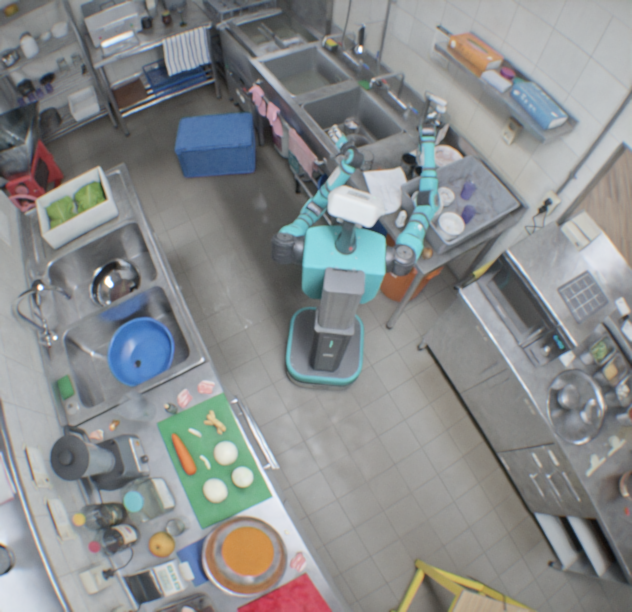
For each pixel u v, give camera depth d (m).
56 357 1.572
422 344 2.400
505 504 2.066
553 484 1.554
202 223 2.892
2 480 0.763
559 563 1.788
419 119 2.115
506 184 1.865
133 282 2.021
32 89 2.747
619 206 3.095
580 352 1.606
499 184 1.829
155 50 3.326
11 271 1.538
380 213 1.185
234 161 2.980
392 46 2.129
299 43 2.763
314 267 1.355
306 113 2.219
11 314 1.392
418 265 1.787
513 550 1.938
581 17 1.044
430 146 1.549
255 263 2.751
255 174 3.097
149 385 1.534
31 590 0.663
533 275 1.446
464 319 1.846
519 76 1.456
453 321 1.951
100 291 1.969
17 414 1.127
